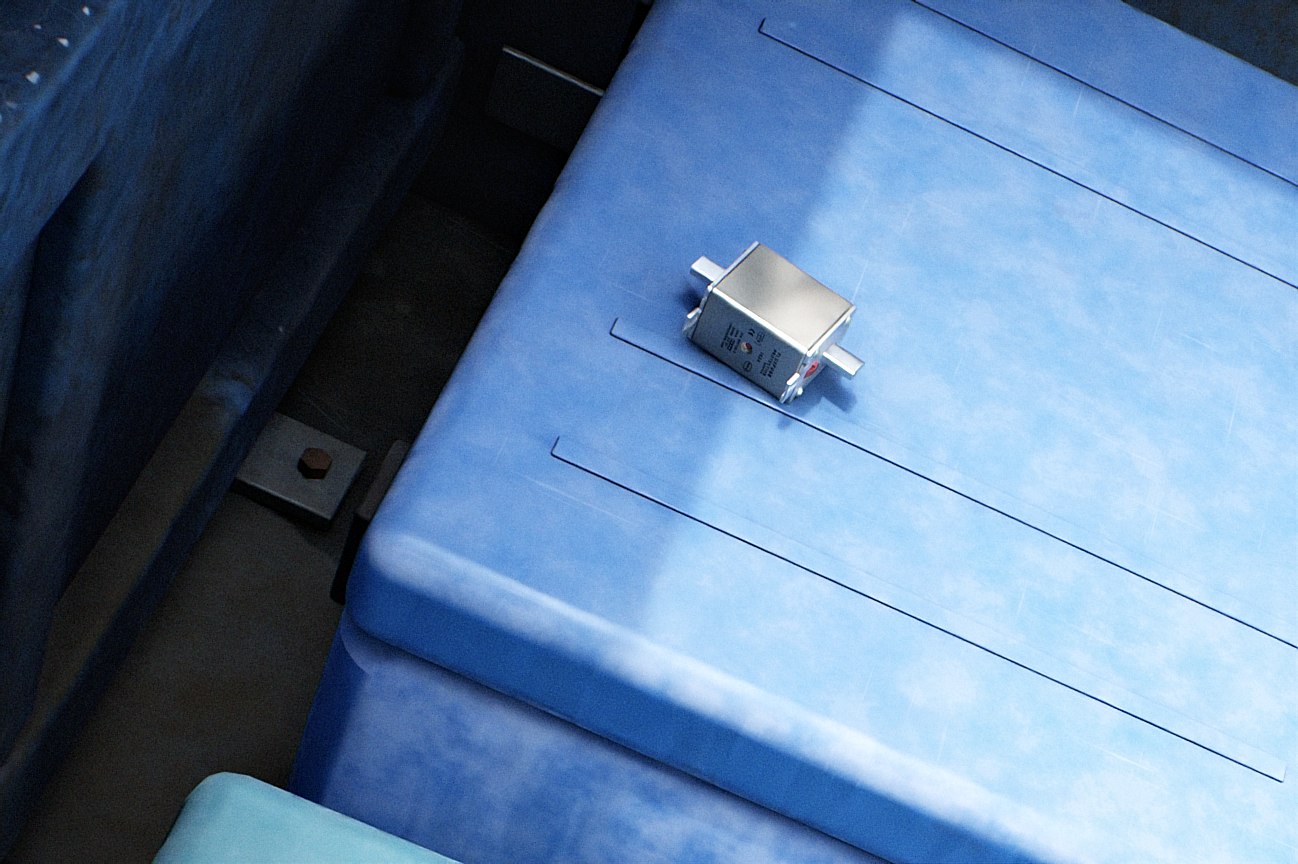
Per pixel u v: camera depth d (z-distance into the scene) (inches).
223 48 45.64
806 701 43.15
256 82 49.25
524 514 43.26
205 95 45.81
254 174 52.54
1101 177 54.08
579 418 44.93
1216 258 53.92
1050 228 52.52
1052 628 46.15
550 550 43.02
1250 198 55.53
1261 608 48.38
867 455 46.95
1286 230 55.34
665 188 49.07
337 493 62.35
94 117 35.46
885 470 46.90
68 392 41.82
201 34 43.76
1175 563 48.24
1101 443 49.39
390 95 63.29
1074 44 56.41
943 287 50.31
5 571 44.26
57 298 40.11
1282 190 56.11
